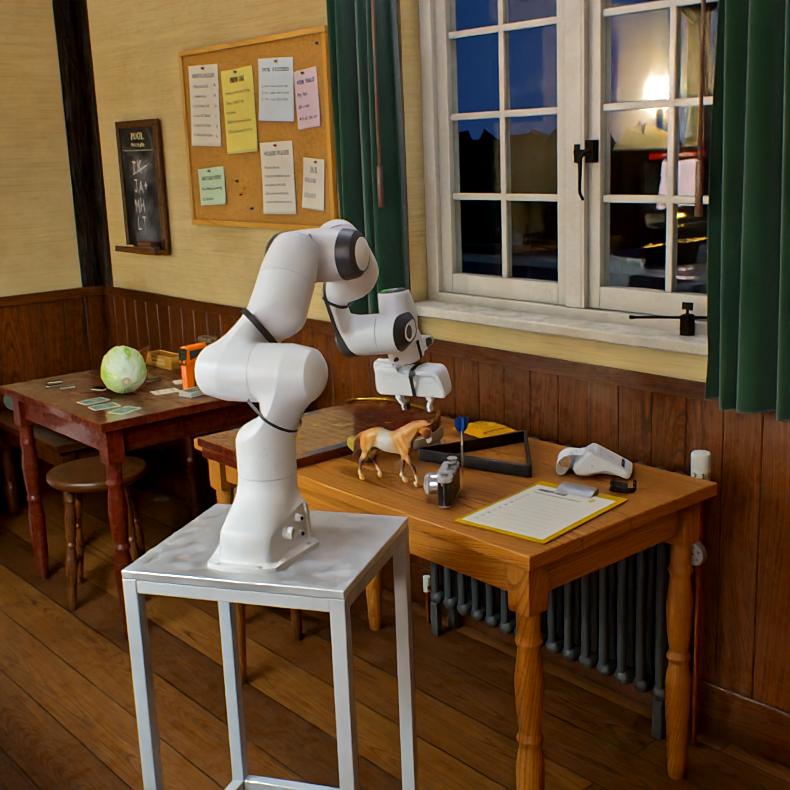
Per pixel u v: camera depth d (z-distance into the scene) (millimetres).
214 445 2810
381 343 2479
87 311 5011
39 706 3029
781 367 2280
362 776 2631
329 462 2684
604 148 2834
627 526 2215
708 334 2467
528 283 3100
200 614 3590
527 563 2033
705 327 2647
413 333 2520
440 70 3221
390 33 3149
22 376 4854
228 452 2760
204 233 4256
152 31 4290
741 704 2665
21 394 3655
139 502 4770
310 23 3512
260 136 3818
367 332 2484
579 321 2909
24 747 2821
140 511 4649
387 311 2500
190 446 4253
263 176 3841
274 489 1971
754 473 2534
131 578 1939
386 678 3110
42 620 3592
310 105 3561
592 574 2861
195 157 4181
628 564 2758
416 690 3035
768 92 2224
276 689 3071
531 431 3069
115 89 4611
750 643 2626
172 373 3892
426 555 2333
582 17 2766
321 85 3502
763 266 2305
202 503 4334
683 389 2633
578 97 2821
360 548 2003
